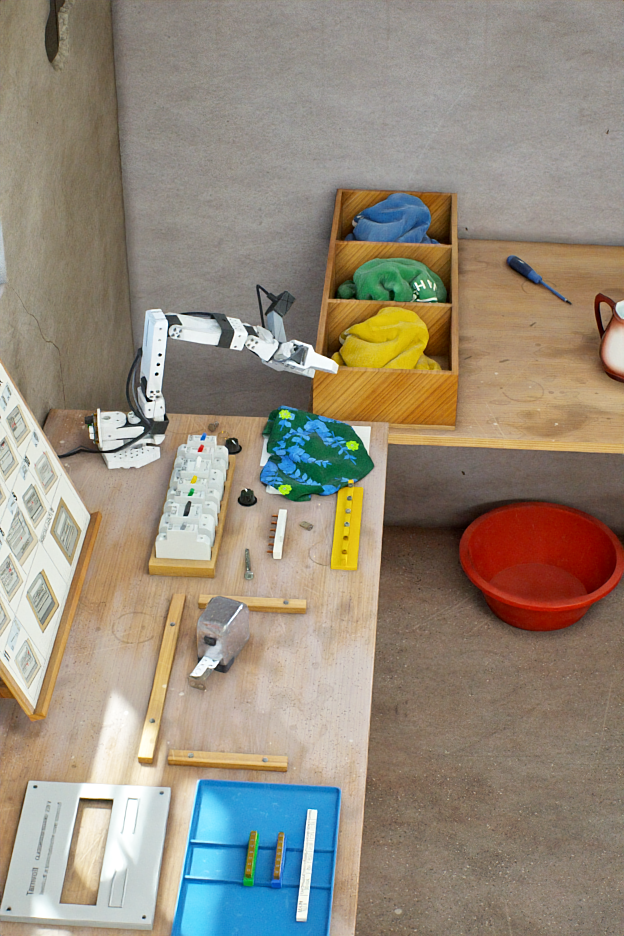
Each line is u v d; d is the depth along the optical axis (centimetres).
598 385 299.1
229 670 229.1
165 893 195.9
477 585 355.9
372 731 337.6
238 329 263.4
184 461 258.0
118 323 351.3
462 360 306.3
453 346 288.0
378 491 263.1
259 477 266.5
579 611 358.3
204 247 353.4
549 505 378.0
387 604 370.6
